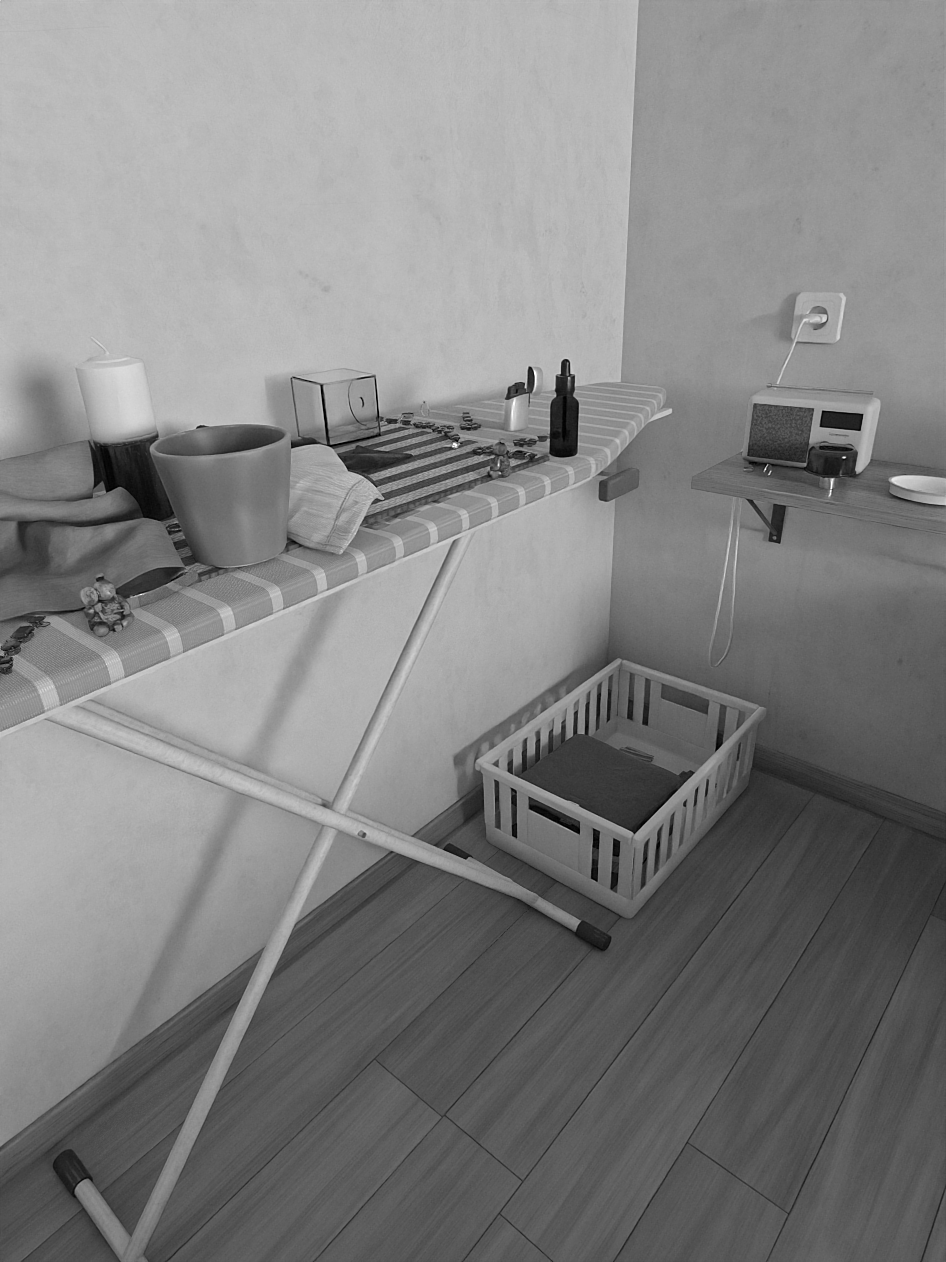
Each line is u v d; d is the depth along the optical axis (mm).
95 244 864
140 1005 1197
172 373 968
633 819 1477
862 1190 1045
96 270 872
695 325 1567
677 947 1399
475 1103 1167
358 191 1094
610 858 1423
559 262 1456
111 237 874
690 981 1337
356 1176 1084
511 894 1393
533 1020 1283
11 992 1032
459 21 1143
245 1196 1067
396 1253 1001
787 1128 1119
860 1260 976
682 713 1825
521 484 853
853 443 1326
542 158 1348
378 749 1447
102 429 727
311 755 1323
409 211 1169
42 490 709
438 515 774
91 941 1101
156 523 681
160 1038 1228
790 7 1281
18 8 757
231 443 699
